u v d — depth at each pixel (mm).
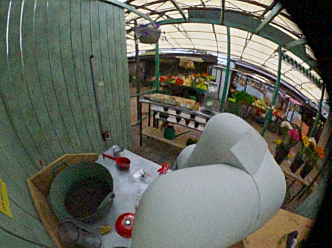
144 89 7430
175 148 2098
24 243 92
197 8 726
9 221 100
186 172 72
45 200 416
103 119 1406
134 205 464
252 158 57
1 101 422
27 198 271
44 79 691
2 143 280
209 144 125
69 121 1040
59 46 648
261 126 2712
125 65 1352
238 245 157
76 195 484
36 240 138
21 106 610
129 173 624
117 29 986
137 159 714
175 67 7803
